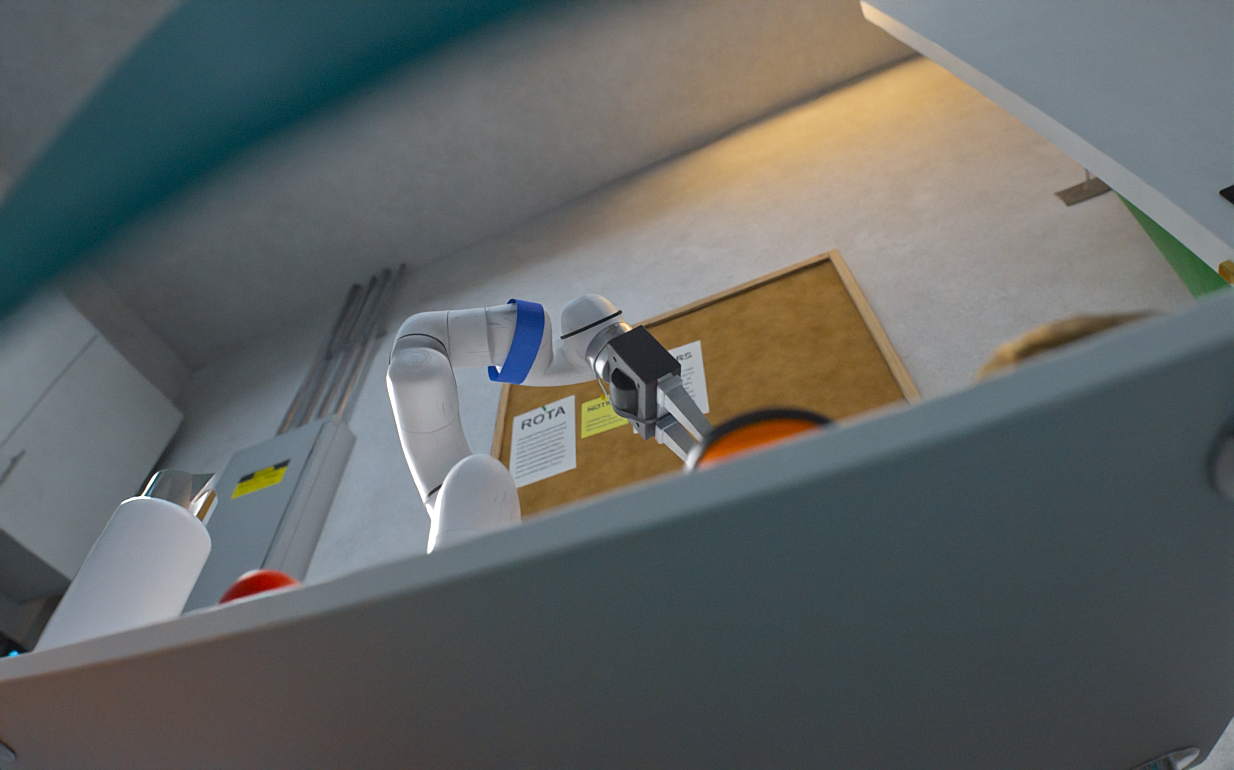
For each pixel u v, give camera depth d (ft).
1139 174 2.046
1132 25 2.657
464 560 1.020
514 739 1.362
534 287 6.252
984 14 3.384
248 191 7.373
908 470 0.833
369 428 5.707
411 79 0.235
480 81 6.613
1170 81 2.279
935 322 3.724
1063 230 3.760
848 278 4.231
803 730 1.323
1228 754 1.704
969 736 1.370
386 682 1.215
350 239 7.737
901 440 0.827
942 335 3.632
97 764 1.658
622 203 6.734
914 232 4.376
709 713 1.269
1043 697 1.260
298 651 1.154
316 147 7.053
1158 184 1.973
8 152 7.036
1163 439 0.797
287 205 7.478
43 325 6.103
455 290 7.012
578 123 6.860
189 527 2.273
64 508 5.725
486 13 0.221
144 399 6.960
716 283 4.972
